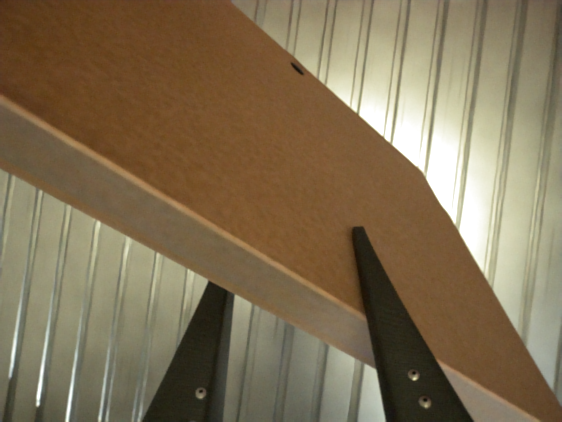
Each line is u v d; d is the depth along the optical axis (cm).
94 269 47.1
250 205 11.7
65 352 45.9
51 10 11.2
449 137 41.7
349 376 42.1
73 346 45.9
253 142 14.7
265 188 13.0
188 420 9.0
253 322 44.7
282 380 44.1
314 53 43.6
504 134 42.2
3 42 9.0
